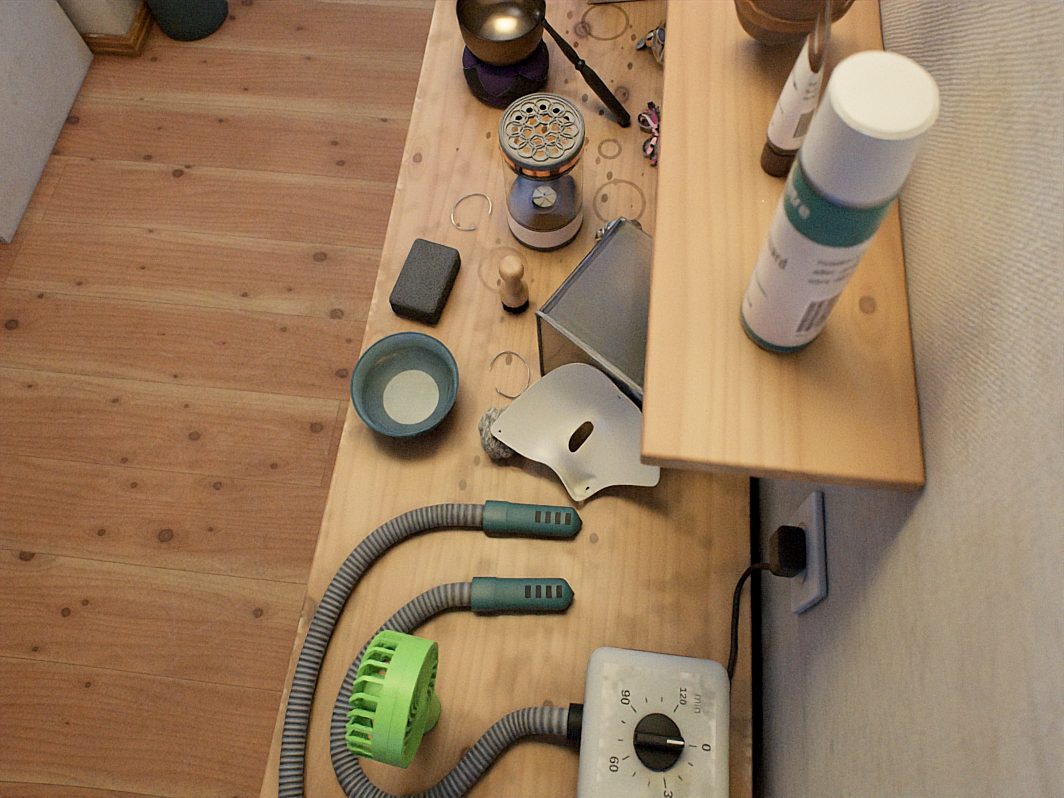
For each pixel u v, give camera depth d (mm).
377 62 2155
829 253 402
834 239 392
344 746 754
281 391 1760
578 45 1145
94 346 1822
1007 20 411
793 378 491
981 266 417
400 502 873
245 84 2137
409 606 806
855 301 512
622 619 814
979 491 399
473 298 978
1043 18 377
